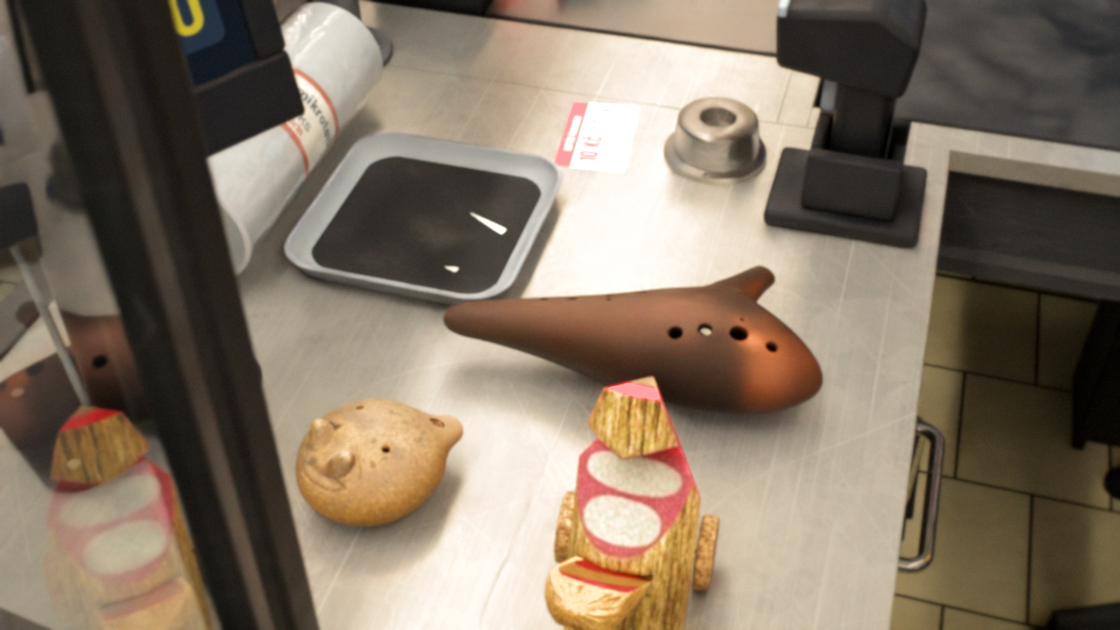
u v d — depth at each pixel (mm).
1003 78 1079
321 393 825
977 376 1966
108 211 245
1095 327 1850
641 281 899
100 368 784
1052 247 1059
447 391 824
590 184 983
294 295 896
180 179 285
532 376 832
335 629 694
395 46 1138
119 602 710
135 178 247
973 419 1901
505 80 1093
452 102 1070
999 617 1649
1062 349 2006
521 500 757
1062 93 1060
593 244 930
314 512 754
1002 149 1005
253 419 343
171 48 272
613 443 639
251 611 334
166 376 275
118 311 262
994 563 1711
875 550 725
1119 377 1723
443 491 763
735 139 965
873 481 762
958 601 1668
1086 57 1100
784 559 722
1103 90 1062
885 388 818
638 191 975
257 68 625
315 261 913
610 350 785
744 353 769
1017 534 1745
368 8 1188
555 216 955
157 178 284
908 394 813
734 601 702
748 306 798
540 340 803
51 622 701
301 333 867
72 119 231
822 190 917
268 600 390
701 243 928
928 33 1135
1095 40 1120
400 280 896
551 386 825
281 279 908
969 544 1735
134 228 248
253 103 629
